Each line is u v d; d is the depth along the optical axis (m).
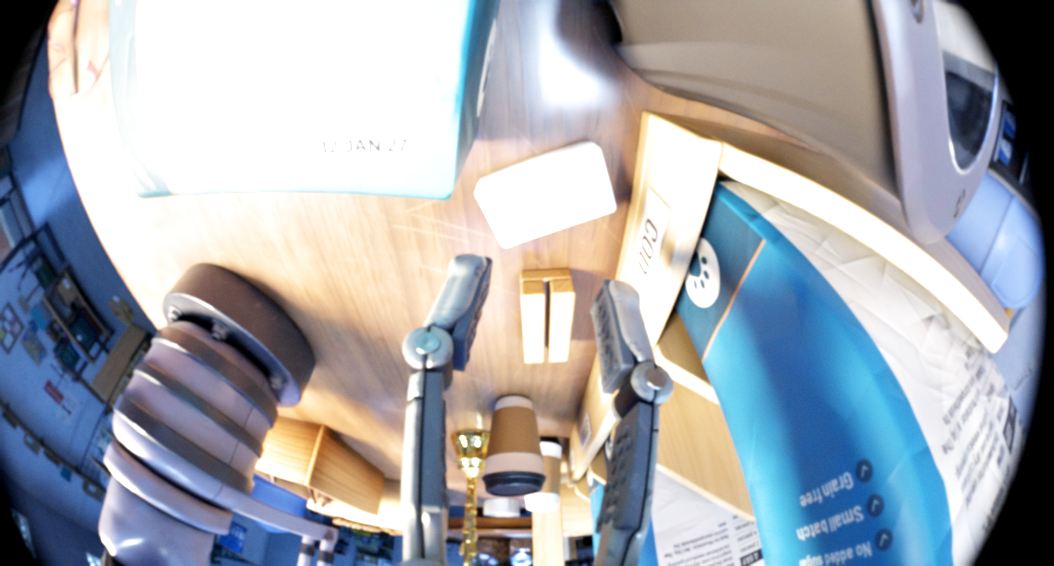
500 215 0.166
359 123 0.070
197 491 0.121
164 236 0.183
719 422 0.241
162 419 0.119
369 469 0.566
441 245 0.204
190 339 0.169
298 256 0.208
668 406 0.264
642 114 0.140
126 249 0.186
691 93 0.098
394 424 0.408
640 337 0.080
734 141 0.097
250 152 0.071
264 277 0.222
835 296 0.063
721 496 0.186
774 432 0.079
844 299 0.061
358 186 0.086
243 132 0.065
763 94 0.051
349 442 0.491
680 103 0.134
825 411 0.056
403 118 0.072
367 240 0.200
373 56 0.058
